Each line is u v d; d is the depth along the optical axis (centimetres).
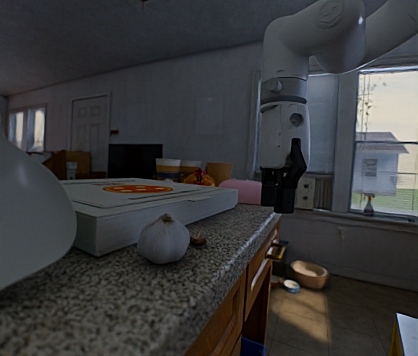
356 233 199.1
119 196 32.5
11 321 11.8
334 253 207.2
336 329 132.4
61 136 392.6
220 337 30.0
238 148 246.9
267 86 31.8
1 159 14.8
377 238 192.0
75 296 14.8
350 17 25.3
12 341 10.5
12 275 13.2
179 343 13.5
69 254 21.3
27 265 13.9
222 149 255.3
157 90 294.9
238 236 30.5
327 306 156.0
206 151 264.3
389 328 133.6
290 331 129.7
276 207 33.2
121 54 279.3
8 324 11.6
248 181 62.4
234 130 248.6
